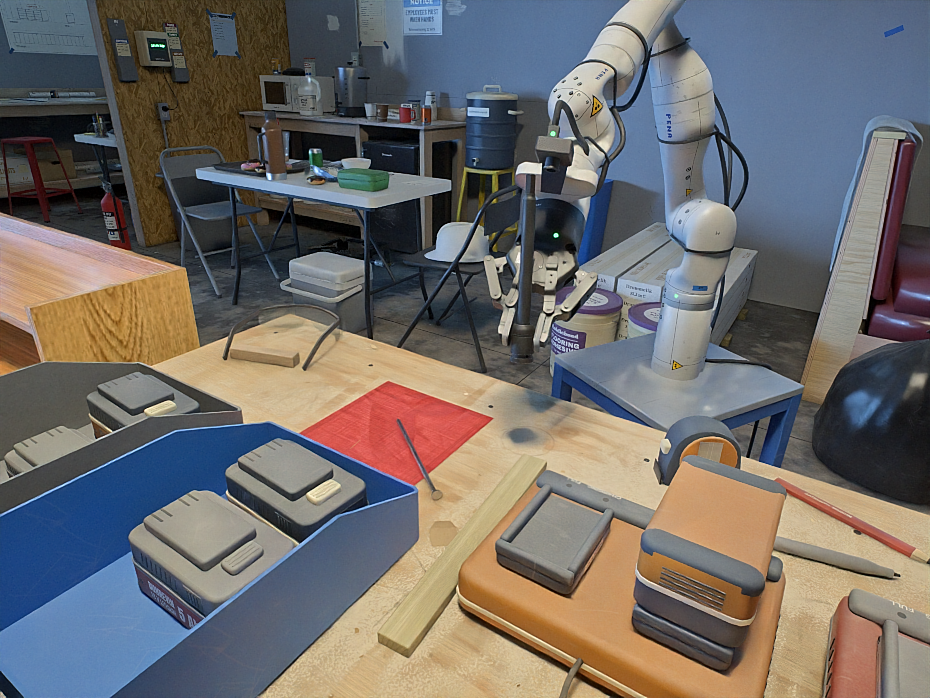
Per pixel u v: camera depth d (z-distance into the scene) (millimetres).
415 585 502
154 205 4320
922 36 2815
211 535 466
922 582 535
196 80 4355
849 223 2192
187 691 361
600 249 3944
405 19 4275
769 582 473
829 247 3316
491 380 871
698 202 1024
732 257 3207
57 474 509
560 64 3784
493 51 3998
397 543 532
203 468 585
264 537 479
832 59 3028
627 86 783
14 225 1265
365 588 505
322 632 467
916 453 1805
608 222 3964
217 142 4616
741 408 1038
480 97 3722
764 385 1113
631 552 499
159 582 464
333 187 2648
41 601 481
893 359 1880
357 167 2944
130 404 644
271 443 584
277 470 544
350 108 4324
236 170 2924
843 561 543
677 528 408
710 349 1258
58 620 471
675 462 637
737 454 629
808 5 3008
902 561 558
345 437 722
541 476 580
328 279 2849
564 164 617
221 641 375
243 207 3562
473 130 3835
